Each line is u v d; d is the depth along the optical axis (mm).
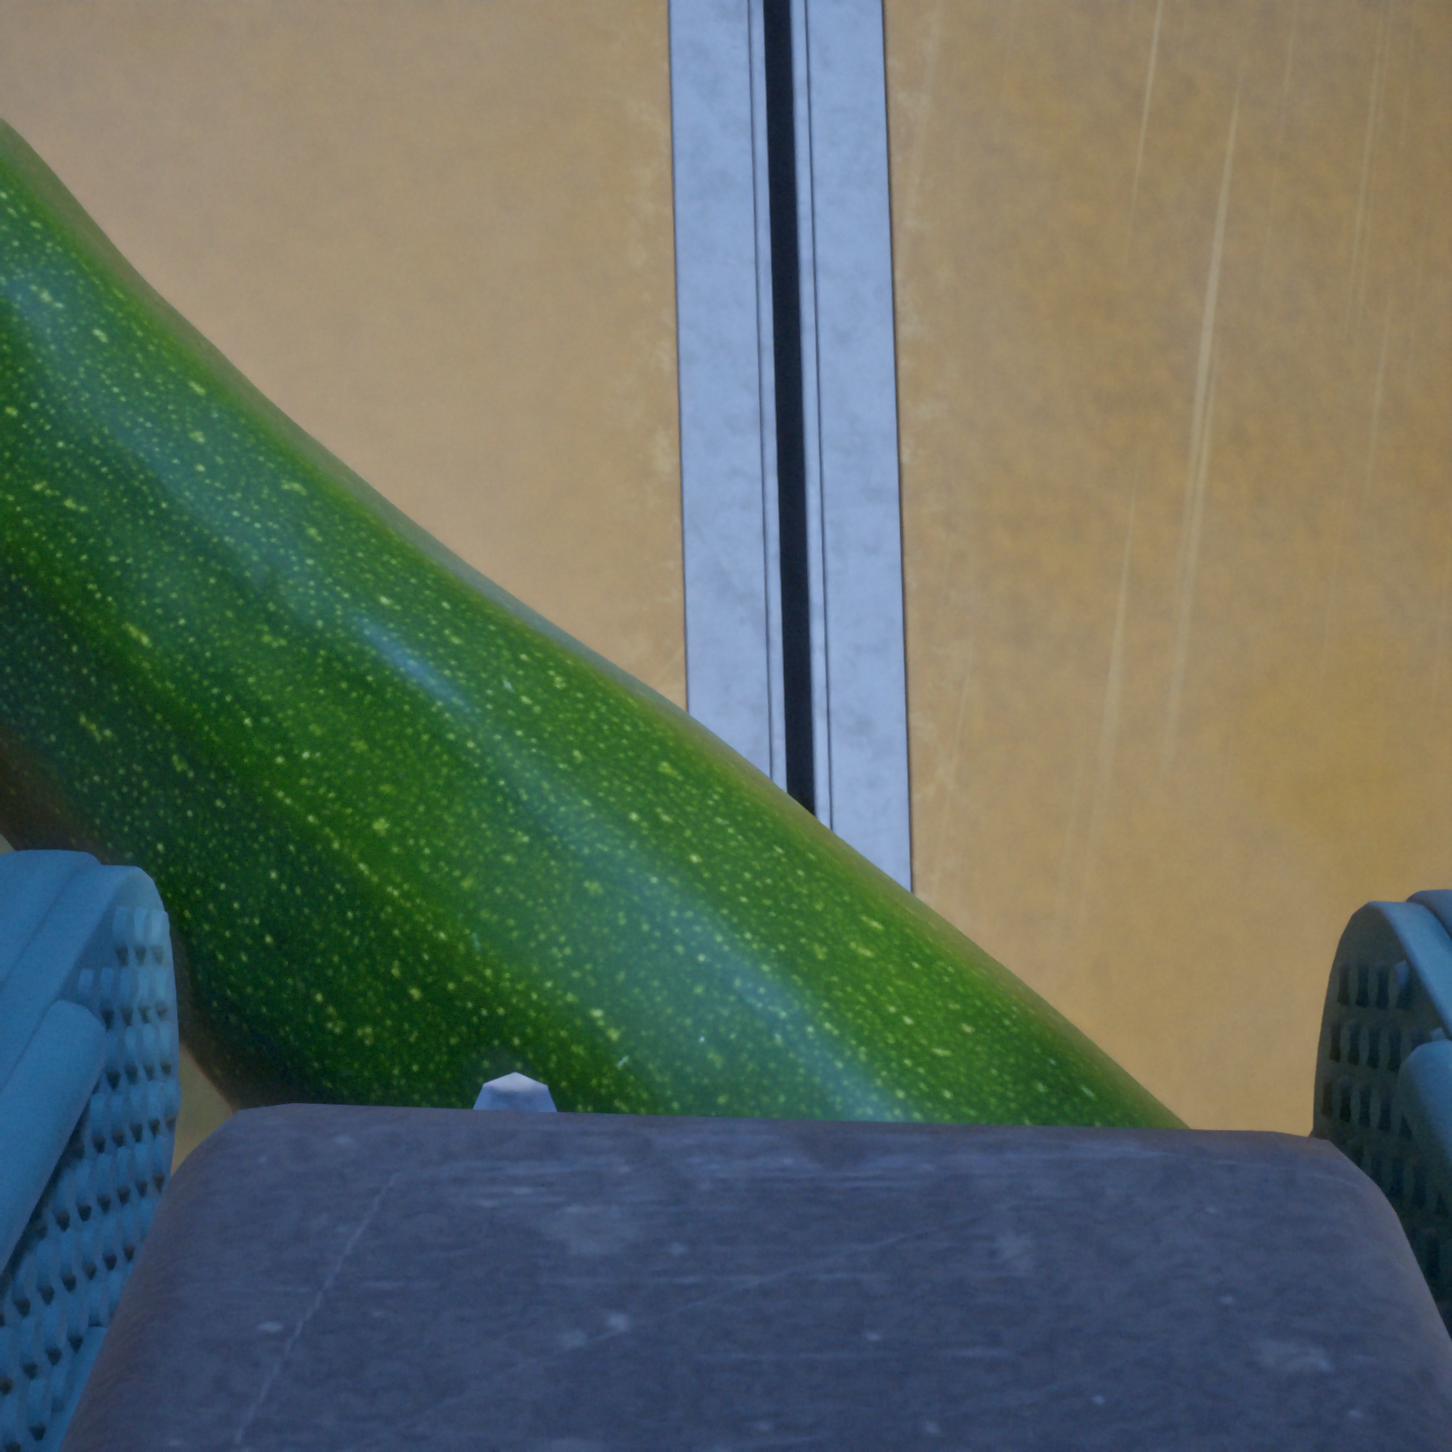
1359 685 443
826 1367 51
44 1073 126
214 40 355
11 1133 121
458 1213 56
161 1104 157
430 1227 56
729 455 389
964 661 406
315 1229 55
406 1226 56
